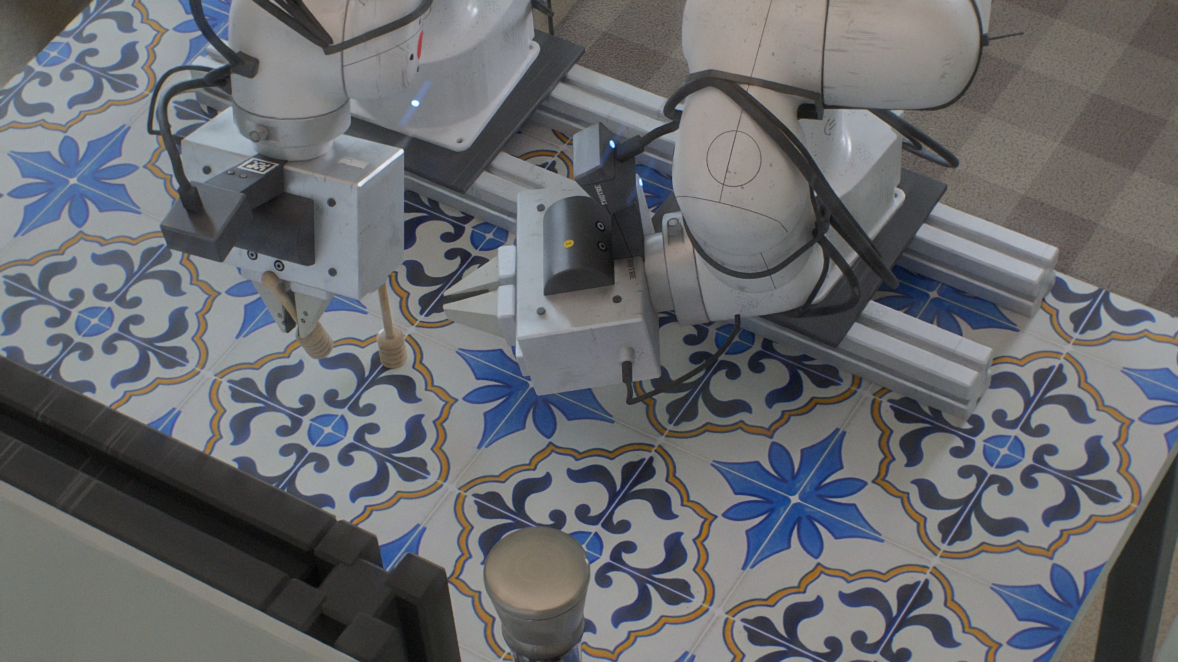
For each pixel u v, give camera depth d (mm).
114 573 776
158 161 2036
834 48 1475
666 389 1674
